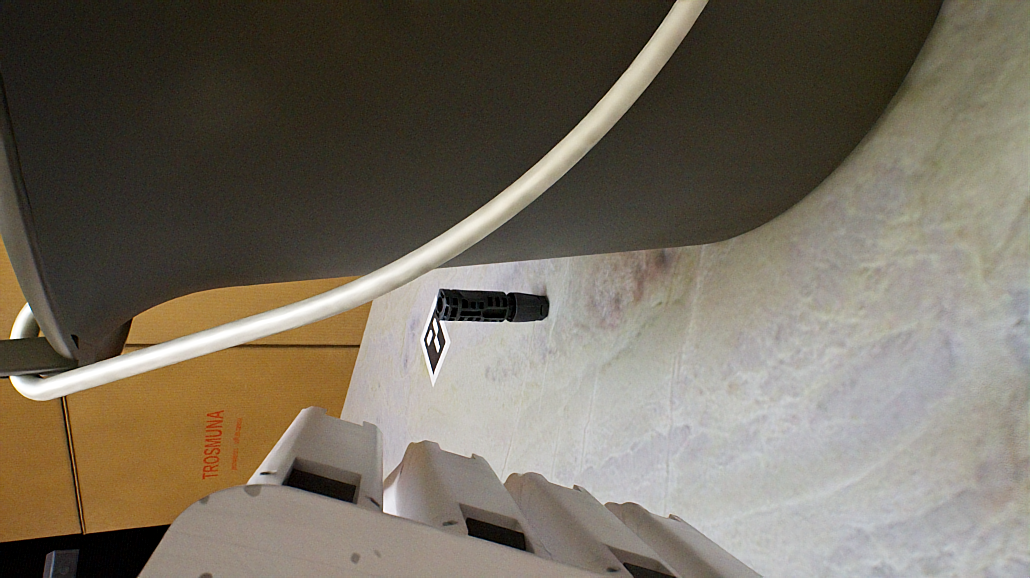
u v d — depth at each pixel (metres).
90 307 0.149
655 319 0.323
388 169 0.149
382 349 0.804
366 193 0.154
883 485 0.214
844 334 0.229
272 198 0.145
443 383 0.599
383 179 0.151
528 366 0.446
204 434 1.255
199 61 0.113
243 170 0.134
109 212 0.125
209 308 1.034
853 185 0.228
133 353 0.137
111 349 0.210
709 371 0.288
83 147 0.110
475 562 0.052
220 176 0.133
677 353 0.307
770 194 0.228
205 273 0.170
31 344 0.139
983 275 0.190
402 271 0.123
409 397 0.694
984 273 0.190
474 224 0.120
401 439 0.714
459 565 0.051
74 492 1.266
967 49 0.197
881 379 0.216
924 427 0.203
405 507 0.093
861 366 0.223
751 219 0.246
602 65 0.151
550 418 0.415
